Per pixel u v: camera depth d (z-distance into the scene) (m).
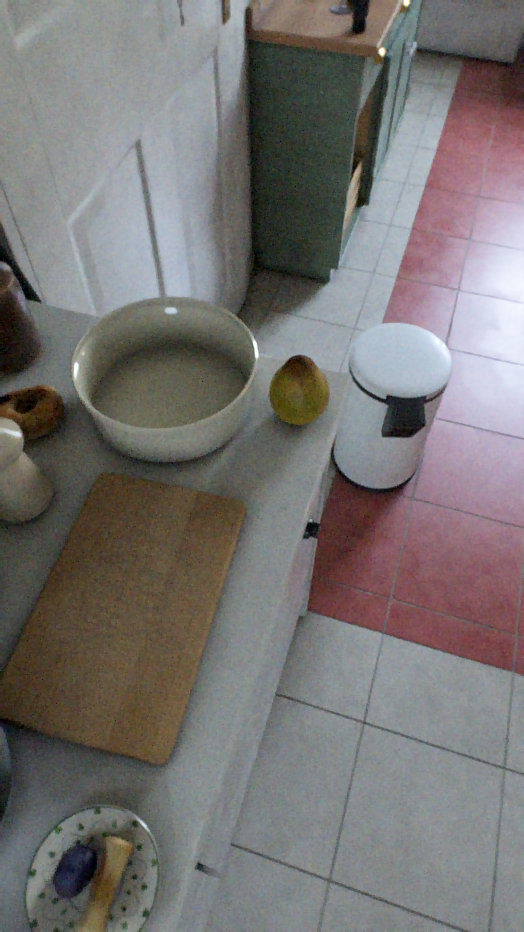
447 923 1.254
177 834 0.561
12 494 0.696
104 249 1.244
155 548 0.704
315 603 1.641
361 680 1.528
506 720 1.477
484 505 1.818
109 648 0.639
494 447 1.939
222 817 0.910
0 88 0.857
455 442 1.949
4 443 0.648
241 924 1.251
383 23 1.769
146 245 1.420
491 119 3.107
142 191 1.346
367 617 1.620
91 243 1.191
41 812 0.570
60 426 0.827
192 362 0.888
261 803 1.374
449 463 1.903
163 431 0.718
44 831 0.561
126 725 0.596
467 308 2.305
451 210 2.660
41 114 0.953
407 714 1.483
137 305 0.845
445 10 3.361
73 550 0.702
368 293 2.349
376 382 1.508
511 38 3.359
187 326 0.878
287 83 1.843
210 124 1.595
